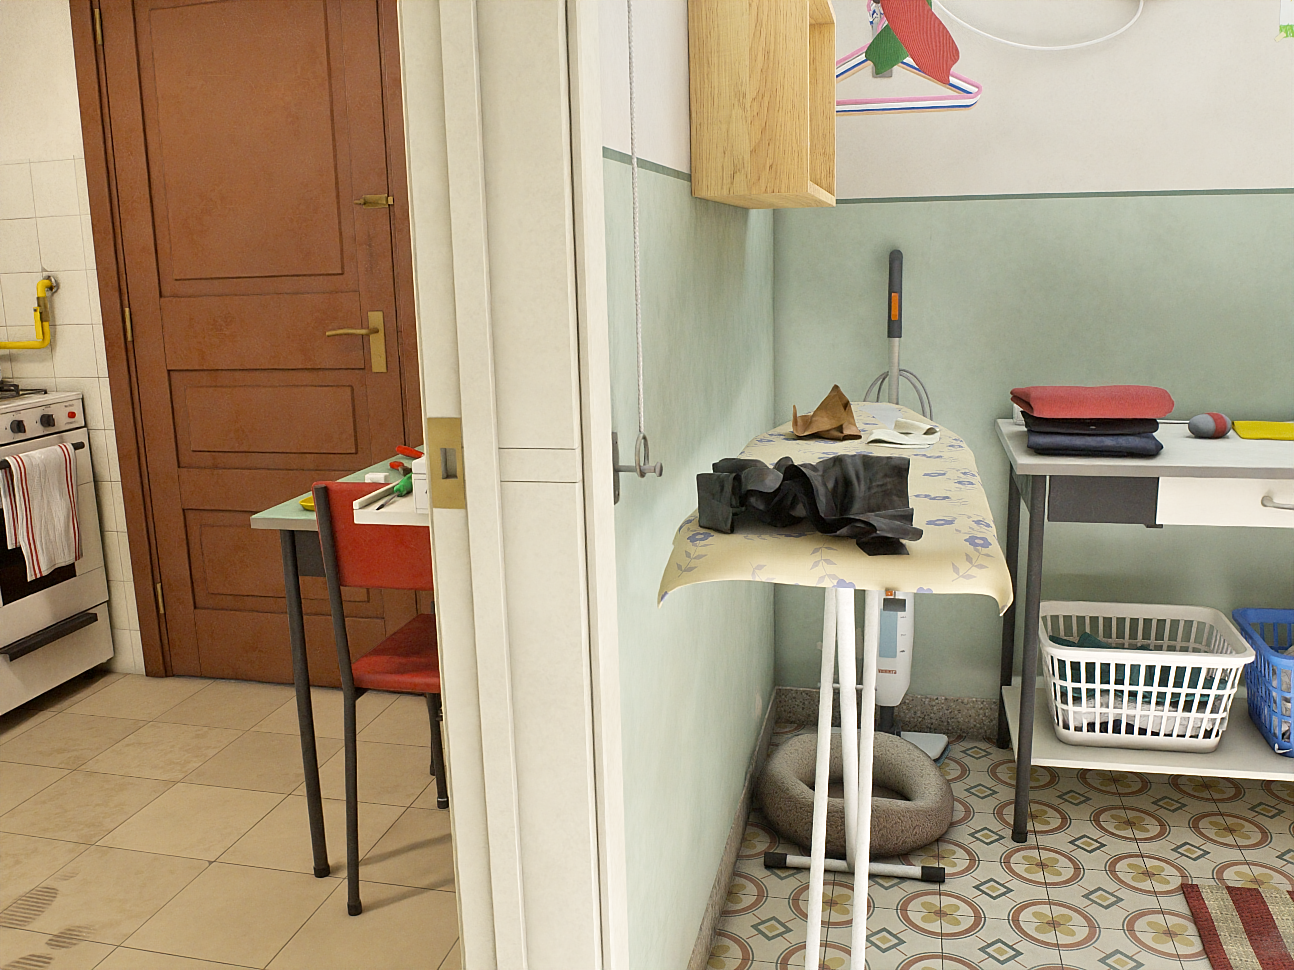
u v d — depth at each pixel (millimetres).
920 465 1627
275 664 3191
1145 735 2253
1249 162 2352
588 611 1128
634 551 1327
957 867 2166
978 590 1186
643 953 1422
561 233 1034
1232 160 2359
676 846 1621
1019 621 2671
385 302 2882
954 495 1410
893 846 2171
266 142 2873
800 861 2172
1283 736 2275
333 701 3079
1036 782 2499
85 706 3074
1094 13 2363
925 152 2503
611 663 1169
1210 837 2234
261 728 2908
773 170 1586
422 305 1080
